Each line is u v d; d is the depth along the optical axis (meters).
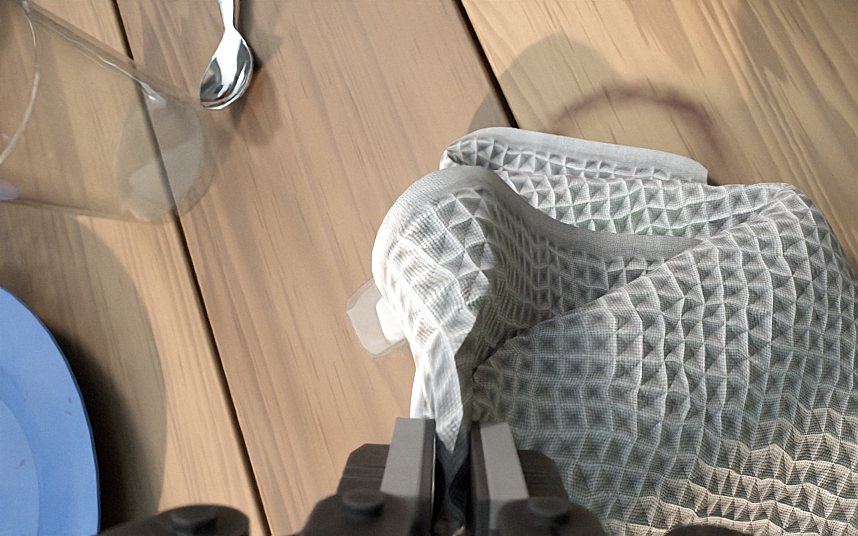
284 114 0.314
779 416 0.176
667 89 0.256
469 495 0.122
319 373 0.291
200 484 0.305
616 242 0.215
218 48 0.327
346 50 0.307
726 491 0.170
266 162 0.315
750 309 0.179
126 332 0.330
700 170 0.243
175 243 0.327
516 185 0.243
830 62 0.237
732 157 0.244
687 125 0.251
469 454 0.128
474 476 0.108
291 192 0.308
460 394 0.126
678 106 0.252
